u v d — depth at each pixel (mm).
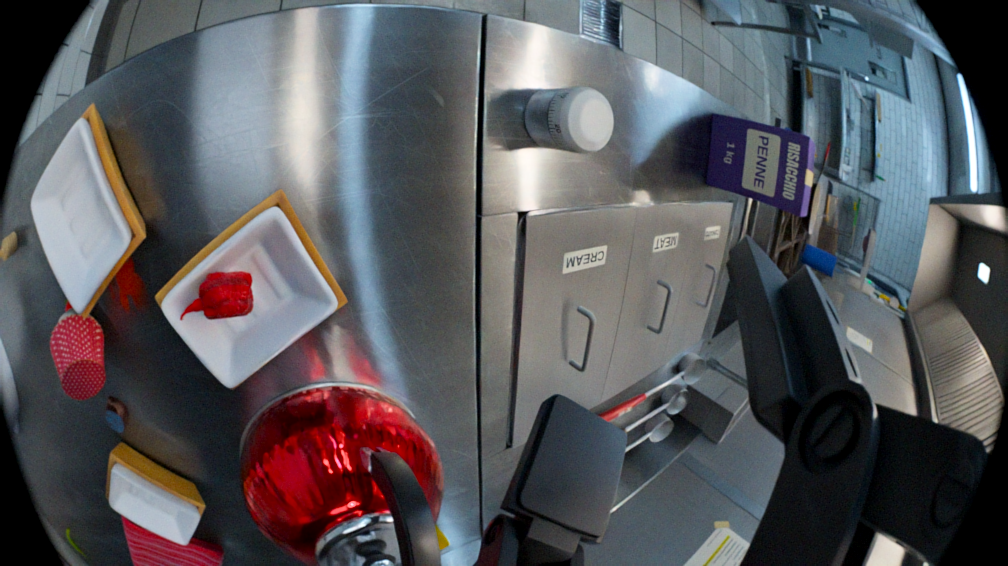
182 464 226
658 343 620
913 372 883
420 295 324
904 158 1786
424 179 282
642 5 1309
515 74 281
